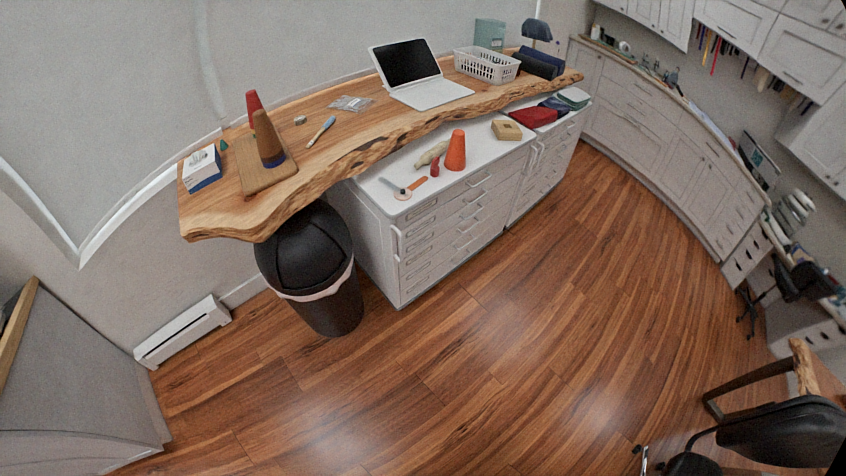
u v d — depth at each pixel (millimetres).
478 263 1388
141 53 375
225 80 693
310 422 883
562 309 1209
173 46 465
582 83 1847
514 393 971
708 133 998
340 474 738
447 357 1090
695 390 686
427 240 931
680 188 1464
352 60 969
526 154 1040
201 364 967
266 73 783
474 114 930
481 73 1063
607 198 1714
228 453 693
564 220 1574
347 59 952
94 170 416
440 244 1016
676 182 1483
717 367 698
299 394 959
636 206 1674
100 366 407
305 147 741
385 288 1108
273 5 622
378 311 1224
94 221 481
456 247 1099
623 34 1582
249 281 1171
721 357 729
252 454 728
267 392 944
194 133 719
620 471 560
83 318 429
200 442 679
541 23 1183
